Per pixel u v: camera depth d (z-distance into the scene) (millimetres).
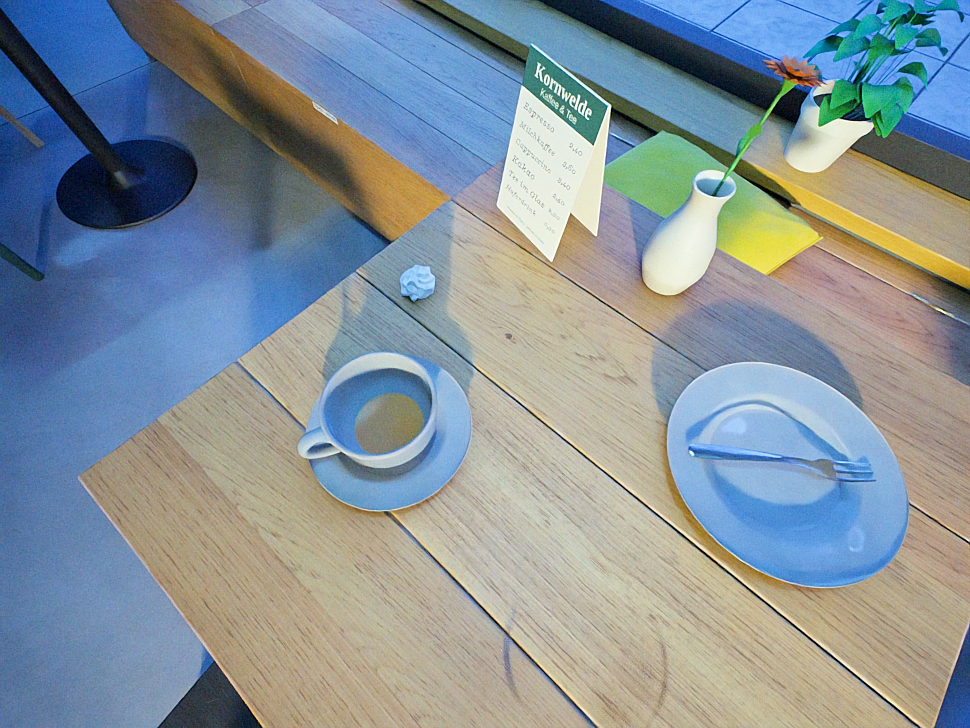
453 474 397
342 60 1193
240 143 1714
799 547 379
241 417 437
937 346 828
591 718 338
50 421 1215
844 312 858
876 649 361
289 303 1394
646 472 419
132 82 1856
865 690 350
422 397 418
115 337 1331
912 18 777
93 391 1254
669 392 456
